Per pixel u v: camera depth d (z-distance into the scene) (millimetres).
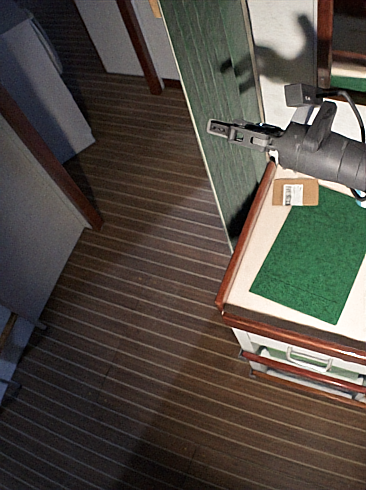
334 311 1015
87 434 1801
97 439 1789
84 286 2112
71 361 1953
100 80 2763
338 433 1707
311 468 1660
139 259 2143
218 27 752
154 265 2120
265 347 1502
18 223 1781
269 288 1056
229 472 1685
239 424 1764
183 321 1983
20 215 1781
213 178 1233
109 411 1837
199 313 1991
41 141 1655
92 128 2572
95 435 1797
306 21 785
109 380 1898
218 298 1026
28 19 1857
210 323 1966
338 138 624
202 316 1984
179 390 1850
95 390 1884
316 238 1099
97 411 1842
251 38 817
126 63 2662
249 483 1659
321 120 591
